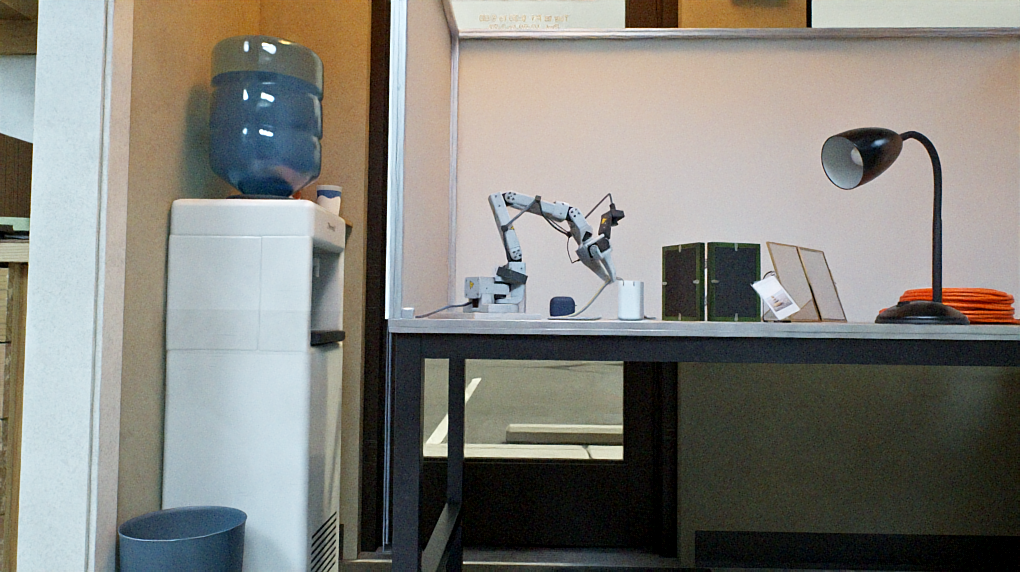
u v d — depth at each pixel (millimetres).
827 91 1908
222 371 1542
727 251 1511
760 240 1899
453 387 1861
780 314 1351
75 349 1297
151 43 1492
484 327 1122
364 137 2078
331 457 1731
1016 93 1889
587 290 1911
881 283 1882
